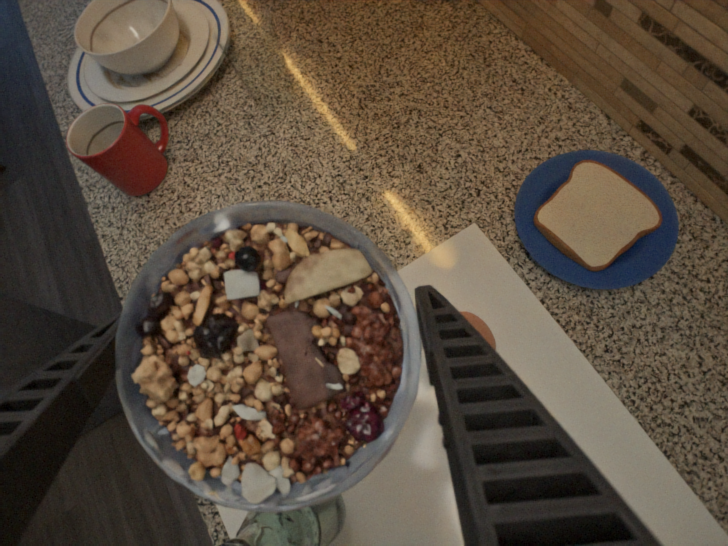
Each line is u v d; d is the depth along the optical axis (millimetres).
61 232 1746
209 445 132
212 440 133
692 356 414
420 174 531
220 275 145
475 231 493
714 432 388
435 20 619
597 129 517
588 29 474
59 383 114
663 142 469
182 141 607
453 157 533
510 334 447
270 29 663
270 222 146
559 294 455
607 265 436
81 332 1433
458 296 469
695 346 417
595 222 457
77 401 117
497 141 532
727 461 379
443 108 561
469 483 76
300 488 136
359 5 653
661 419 399
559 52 533
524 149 522
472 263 480
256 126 597
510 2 559
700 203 466
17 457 96
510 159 520
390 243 504
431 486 408
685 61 396
